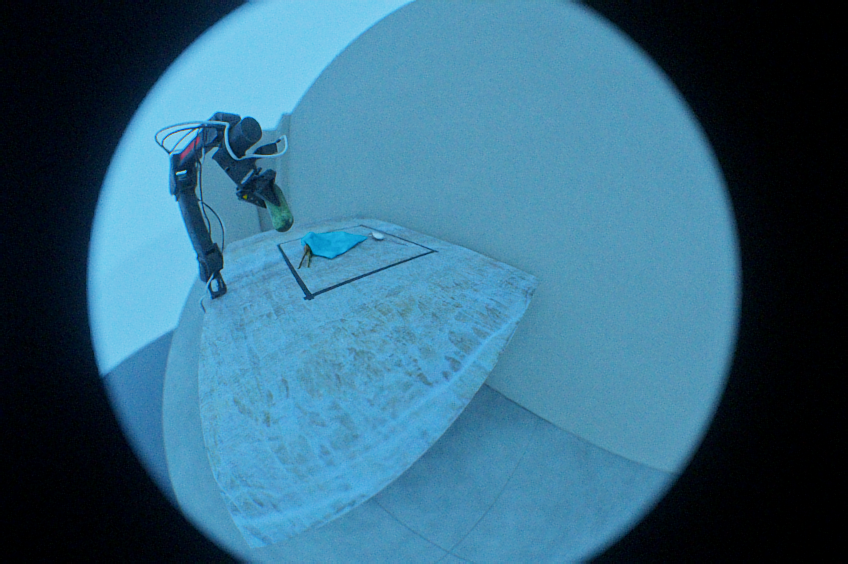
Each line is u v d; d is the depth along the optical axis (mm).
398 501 444
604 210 378
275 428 147
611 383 453
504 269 622
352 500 97
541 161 478
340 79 944
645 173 196
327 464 129
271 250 636
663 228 204
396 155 925
